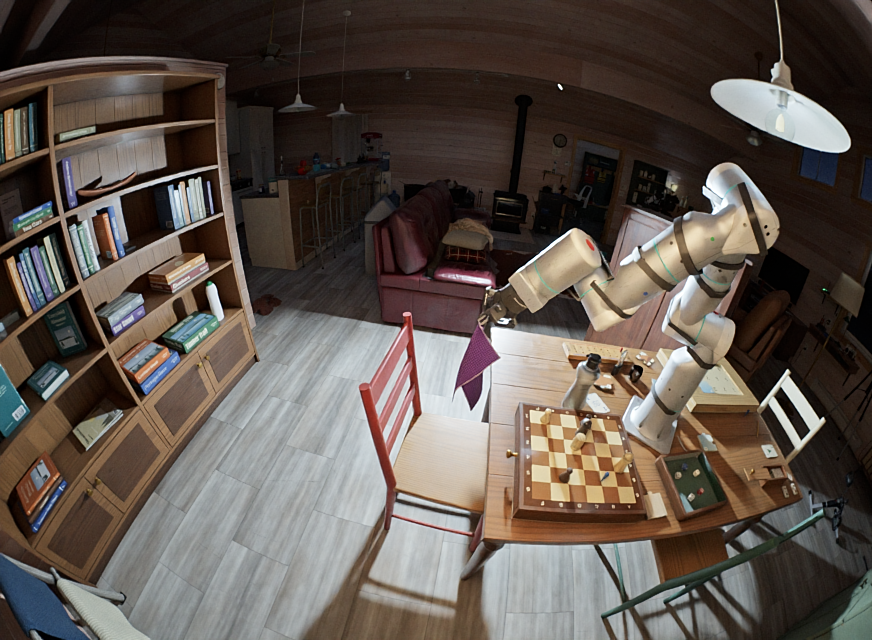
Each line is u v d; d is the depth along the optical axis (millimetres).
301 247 3407
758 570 619
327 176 3412
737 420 775
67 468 618
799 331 2021
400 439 1619
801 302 2115
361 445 1564
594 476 610
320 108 5169
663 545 674
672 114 2952
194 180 1239
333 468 1423
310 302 2827
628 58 2560
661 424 725
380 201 2962
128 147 918
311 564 987
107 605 380
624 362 1070
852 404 1004
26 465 459
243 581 848
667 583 542
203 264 1449
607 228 5427
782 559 575
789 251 2325
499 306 691
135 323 1002
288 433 1573
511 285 720
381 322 2605
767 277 2774
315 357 2158
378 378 780
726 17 1067
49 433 637
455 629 796
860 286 730
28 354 560
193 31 2412
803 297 2074
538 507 554
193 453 1334
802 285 2036
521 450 685
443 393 1943
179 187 1149
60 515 467
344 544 1090
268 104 4894
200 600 707
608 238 5543
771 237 284
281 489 1276
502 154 5167
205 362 1504
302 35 3052
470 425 1185
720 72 1896
